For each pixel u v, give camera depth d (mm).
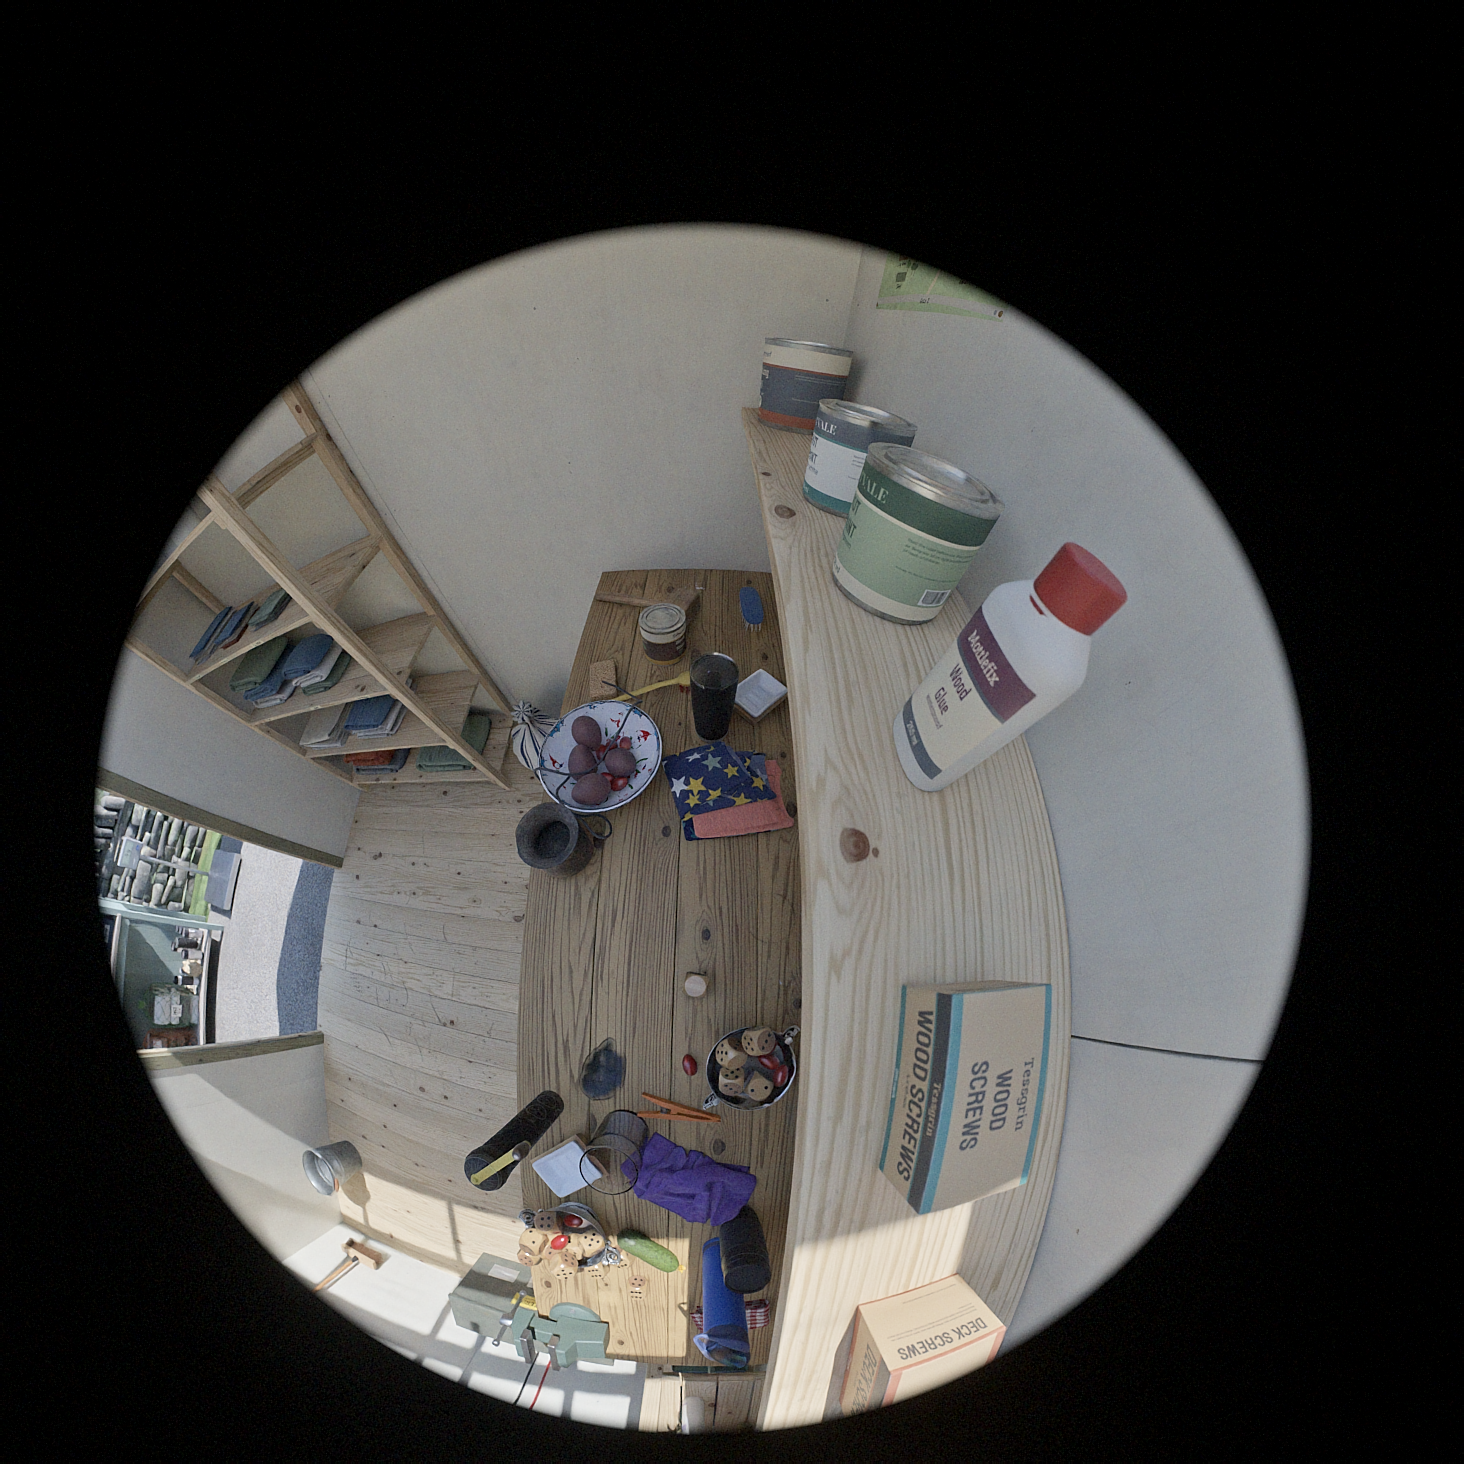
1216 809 77
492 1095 1241
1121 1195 69
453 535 744
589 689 800
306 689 860
